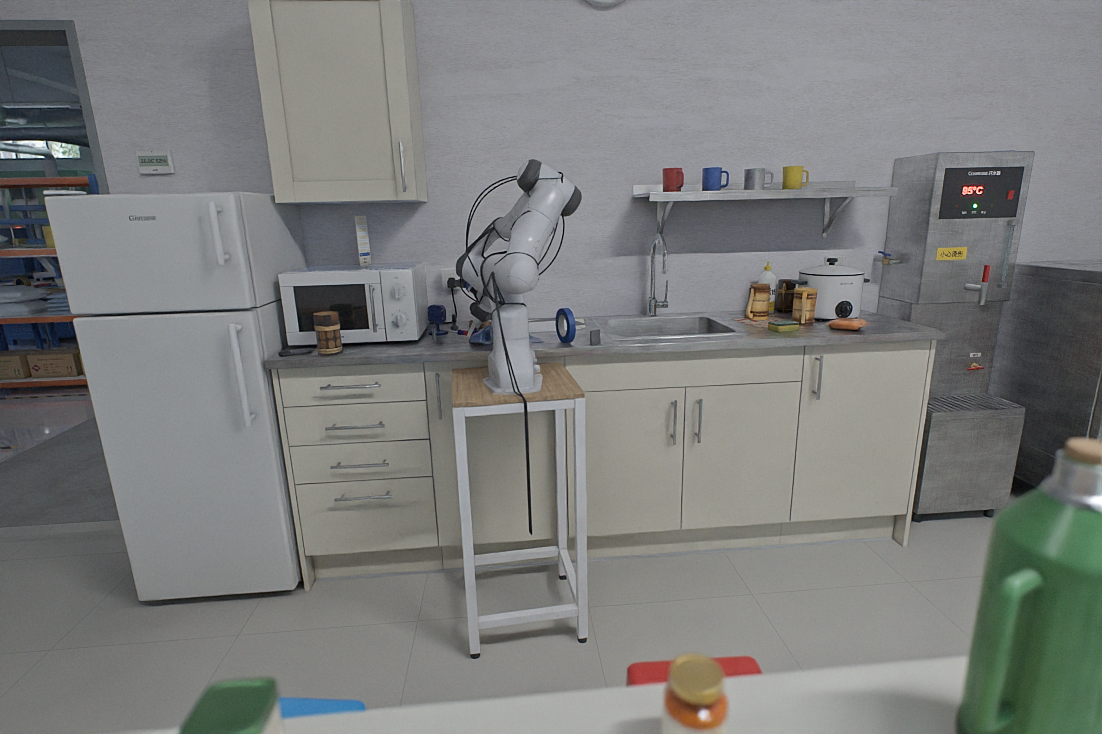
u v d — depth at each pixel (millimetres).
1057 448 2510
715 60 2409
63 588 2260
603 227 2537
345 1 1957
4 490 3119
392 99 2036
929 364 2200
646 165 2489
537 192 1735
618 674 1771
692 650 1861
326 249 2457
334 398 2028
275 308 2084
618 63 2379
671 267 2608
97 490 3092
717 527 2368
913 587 2142
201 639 1964
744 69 2428
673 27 2364
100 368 1886
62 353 4943
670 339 2106
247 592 2131
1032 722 591
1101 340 2303
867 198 2609
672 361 2105
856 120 2520
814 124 2509
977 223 2403
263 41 1957
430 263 2510
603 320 2502
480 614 2054
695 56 2398
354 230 2448
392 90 2029
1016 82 2541
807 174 2399
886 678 772
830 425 2226
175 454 1978
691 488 2240
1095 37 2523
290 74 1996
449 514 2176
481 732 706
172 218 1794
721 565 2304
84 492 3073
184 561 2078
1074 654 559
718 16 2369
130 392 1914
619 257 2576
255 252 1938
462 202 2459
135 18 2190
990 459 2493
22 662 1880
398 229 2463
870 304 2736
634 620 2005
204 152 2324
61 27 2171
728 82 2435
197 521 2045
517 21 2308
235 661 1862
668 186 2310
